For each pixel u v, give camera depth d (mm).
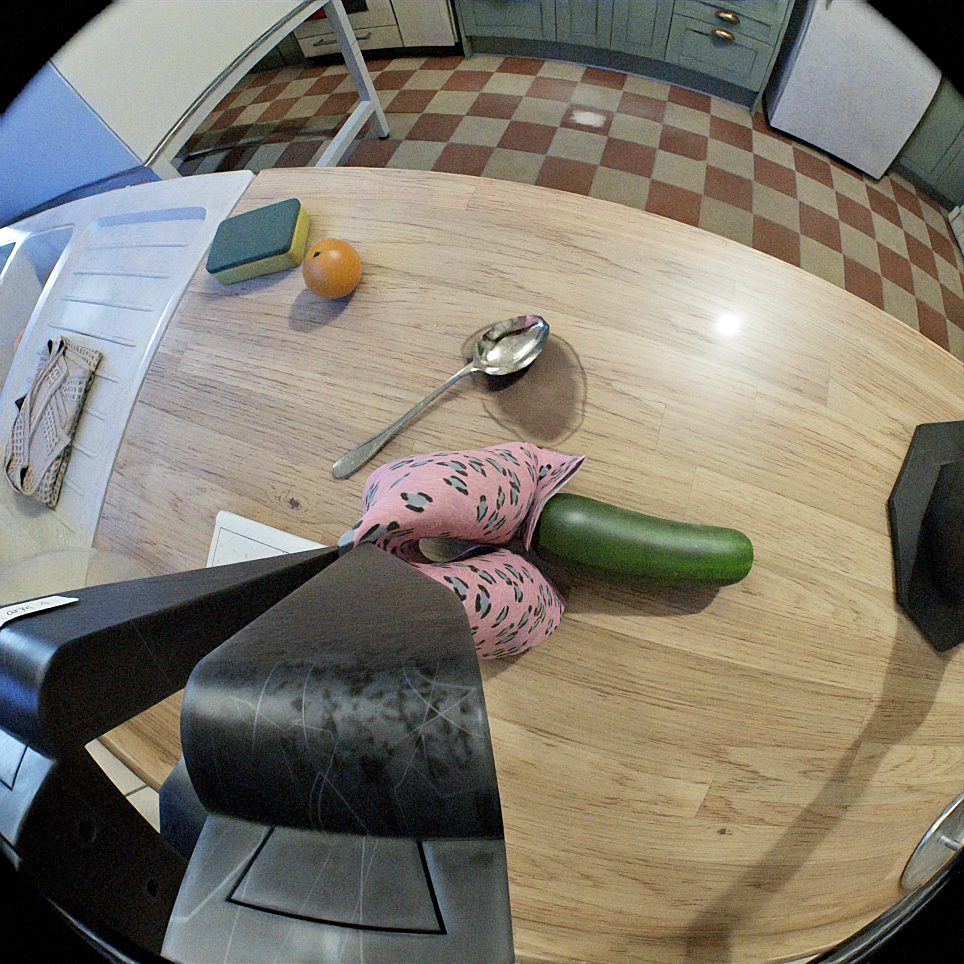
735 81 1225
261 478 332
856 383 294
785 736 259
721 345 311
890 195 1248
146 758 275
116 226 449
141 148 582
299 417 337
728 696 271
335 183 377
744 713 267
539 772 277
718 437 301
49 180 599
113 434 362
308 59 1657
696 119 1384
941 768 221
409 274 347
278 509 327
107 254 439
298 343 348
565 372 319
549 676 288
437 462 163
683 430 305
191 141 1721
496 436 318
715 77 1292
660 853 254
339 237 363
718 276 320
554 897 256
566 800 271
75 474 381
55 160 524
